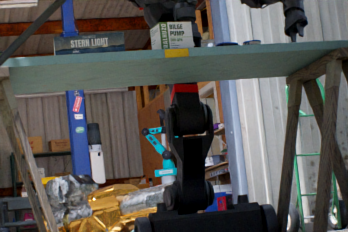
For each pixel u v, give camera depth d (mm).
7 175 15801
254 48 3276
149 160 15640
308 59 3514
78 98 11021
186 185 3791
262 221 3666
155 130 10516
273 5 7042
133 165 16405
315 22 7091
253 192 6740
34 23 1694
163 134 10670
